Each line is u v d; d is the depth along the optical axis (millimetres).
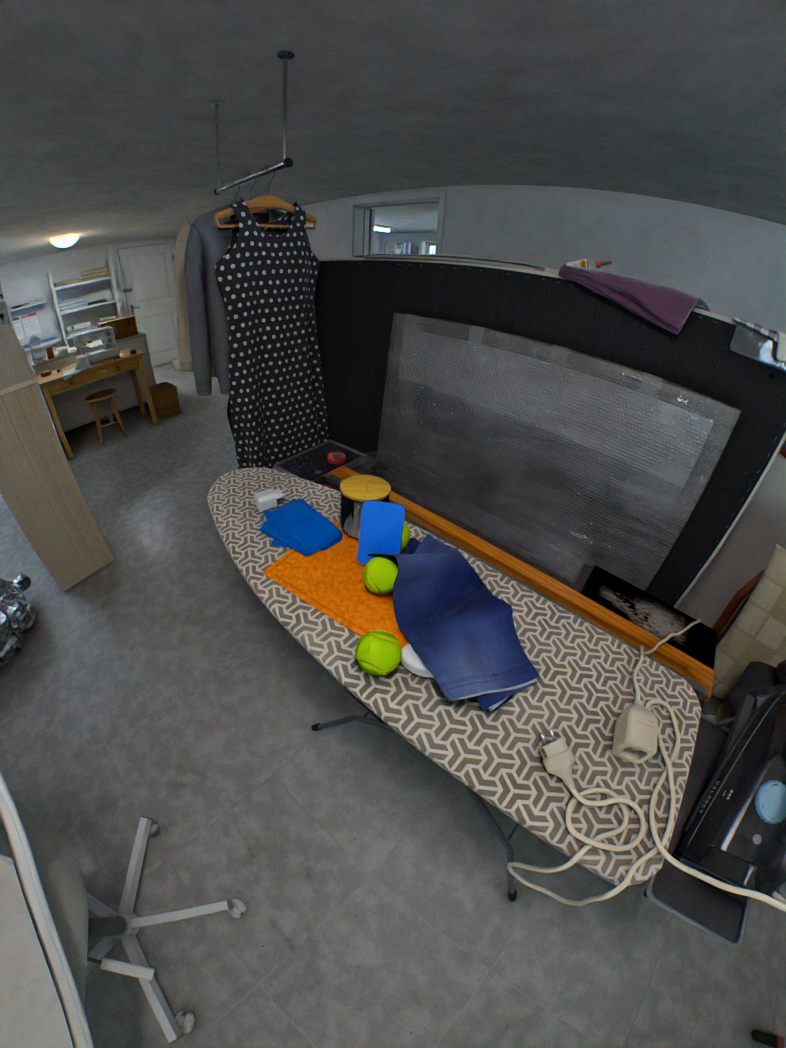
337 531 738
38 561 1720
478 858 880
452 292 1037
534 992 558
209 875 781
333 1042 469
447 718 469
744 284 1333
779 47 275
